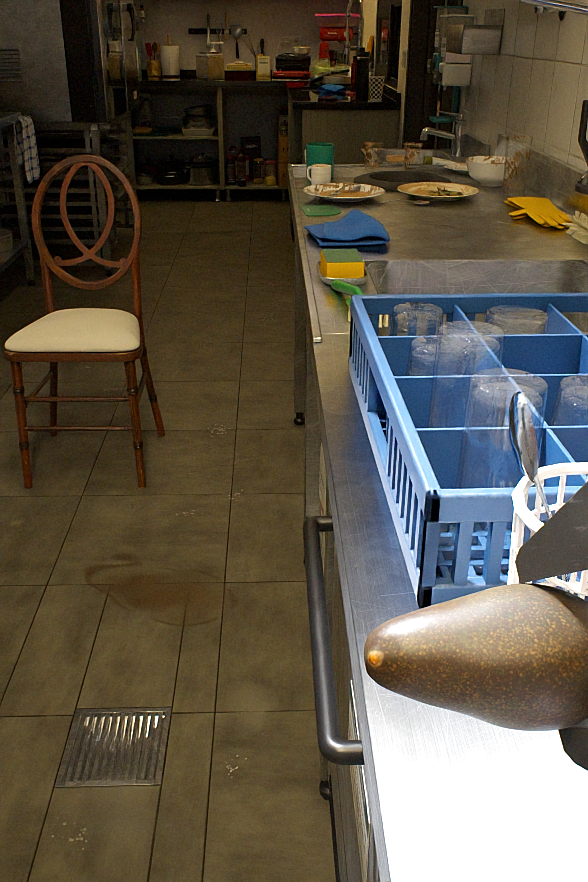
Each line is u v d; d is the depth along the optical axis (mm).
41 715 1726
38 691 1786
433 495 596
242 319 4052
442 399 834
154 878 1397
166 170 6699
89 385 3300
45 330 2412
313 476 2079
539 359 949
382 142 4751
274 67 6902
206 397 3202
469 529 609
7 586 2119
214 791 1556
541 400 840
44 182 2577
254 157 6850
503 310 1048
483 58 2860
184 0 6666
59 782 1573
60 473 2653
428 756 510
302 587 2123
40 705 1750
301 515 2435
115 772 1656
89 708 1746
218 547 2283
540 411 846
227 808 1523
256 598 2081
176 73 6753
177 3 6674
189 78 6576
